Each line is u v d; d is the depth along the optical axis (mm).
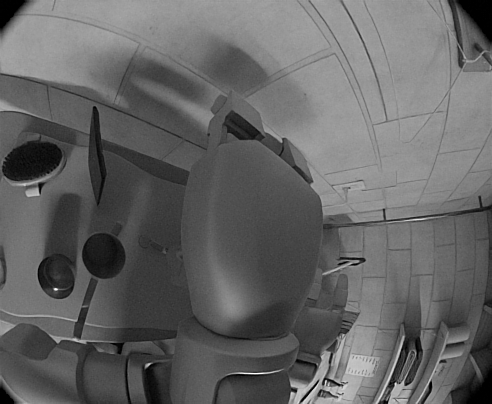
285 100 301
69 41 113
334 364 1039
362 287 1148
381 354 822
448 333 397
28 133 138
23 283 120
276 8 130
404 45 112
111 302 234
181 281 115
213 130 92
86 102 277
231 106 88
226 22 158
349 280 1242
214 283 58
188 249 68
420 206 734
